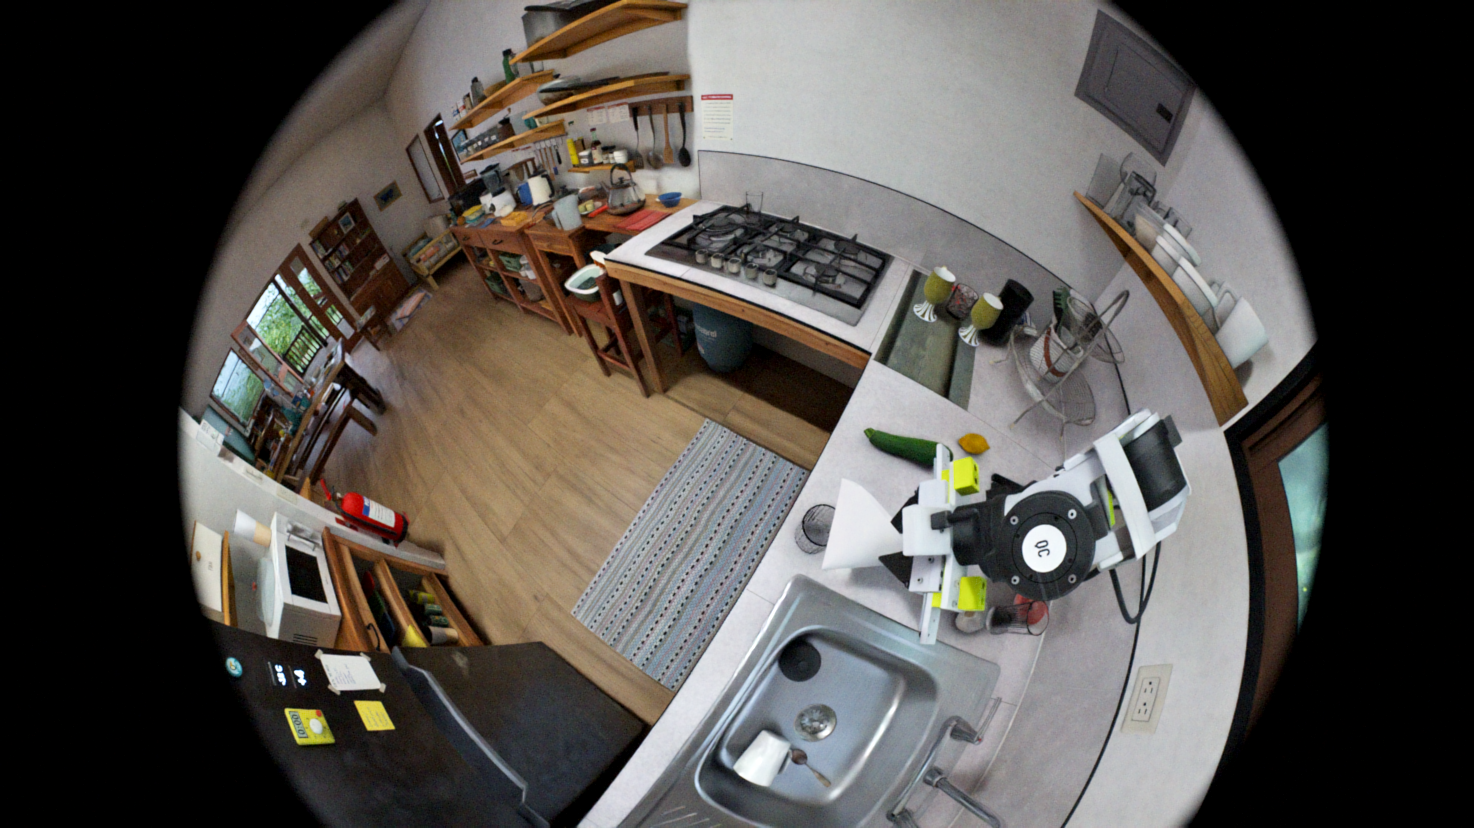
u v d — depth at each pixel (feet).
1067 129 0.920
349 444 4.993
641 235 3.367
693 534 4.616
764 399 5.591
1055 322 2.419
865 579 1.705
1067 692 0.937
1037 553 0.409
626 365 5.082
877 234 3.195
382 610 2.030
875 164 2.484
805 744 1.547
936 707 1.323
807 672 1.749
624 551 4.450
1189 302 0.386
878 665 1.778
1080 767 0.471
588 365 6.074
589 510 4.736
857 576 1.714
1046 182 1.525
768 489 4.964
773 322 2.798
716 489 4.942
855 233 3.339
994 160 1.715
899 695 1.663
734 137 2.862
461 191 4.051
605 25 1.259
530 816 0.846
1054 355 2.277
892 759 1.277
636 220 3.606
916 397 2.298
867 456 2.059
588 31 1.293
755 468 5.115
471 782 0.787
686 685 1.419
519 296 6.472
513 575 4.146
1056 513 0.388
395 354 6.674
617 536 4.577
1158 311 1.035
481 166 4.553
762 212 3.684
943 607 0.714
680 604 4.151
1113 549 0.356
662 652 3.823
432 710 1.125
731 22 1.374
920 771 1.091
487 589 3.975
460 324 7.014
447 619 3.193
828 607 1.629
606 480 4.977
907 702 1.575
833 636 1.737
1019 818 0.514
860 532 1.123
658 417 5.532
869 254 3.027
